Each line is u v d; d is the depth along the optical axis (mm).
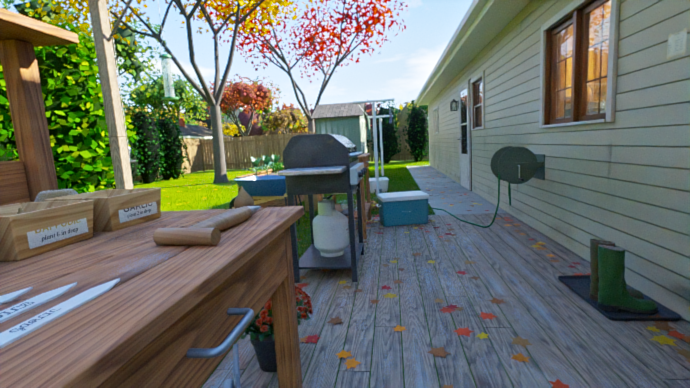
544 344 1808
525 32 4007
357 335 1986
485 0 3959
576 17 2939
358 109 12328
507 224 4228
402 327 2035
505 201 4948
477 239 3700
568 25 3159
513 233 3849
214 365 462
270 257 683
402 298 2418
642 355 1686
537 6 3671
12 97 810
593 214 2796
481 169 6194
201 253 495
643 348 1738
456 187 7638
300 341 1954
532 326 1981
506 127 4777
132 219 716
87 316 320
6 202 787
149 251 521
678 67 1937
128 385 317
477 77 6102
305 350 1872
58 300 360
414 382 1578
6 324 315
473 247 3441
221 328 484
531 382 1540
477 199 6039
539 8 3625
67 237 584
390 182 8986
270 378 1664
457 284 2597
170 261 467
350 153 2756
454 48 5985
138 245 568
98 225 678
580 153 2947
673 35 1963
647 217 2211
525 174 3683
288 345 817
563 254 3107
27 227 522
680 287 1986
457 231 4059
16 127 819
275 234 632
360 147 12160
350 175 2638
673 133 1986
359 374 1653
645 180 2215
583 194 2928
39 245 539
